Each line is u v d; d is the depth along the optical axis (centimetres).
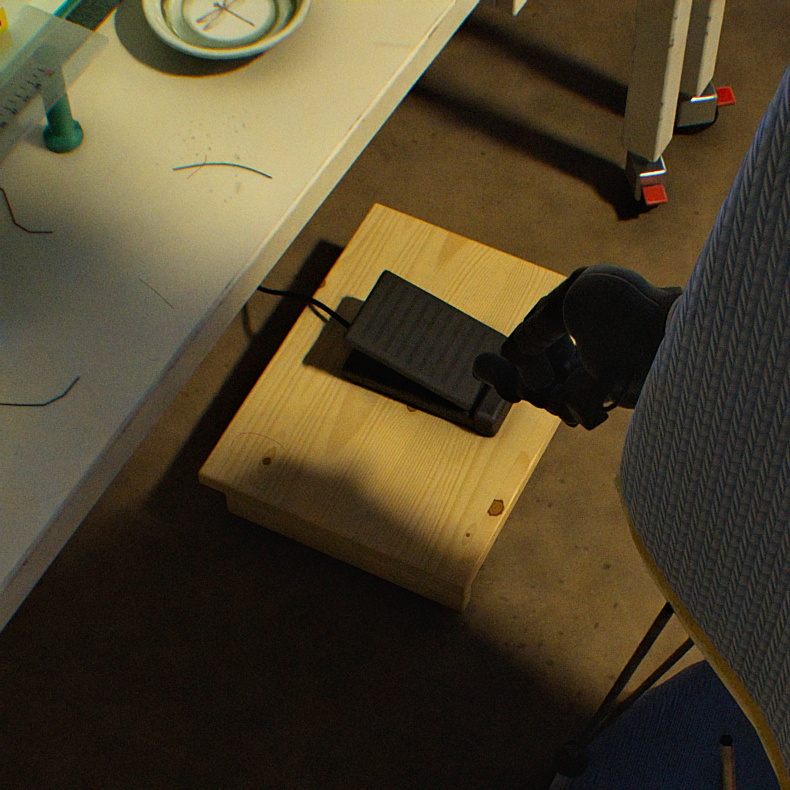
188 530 179.7
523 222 198.5
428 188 200.2
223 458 172.9
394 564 169.7
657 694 154.6
